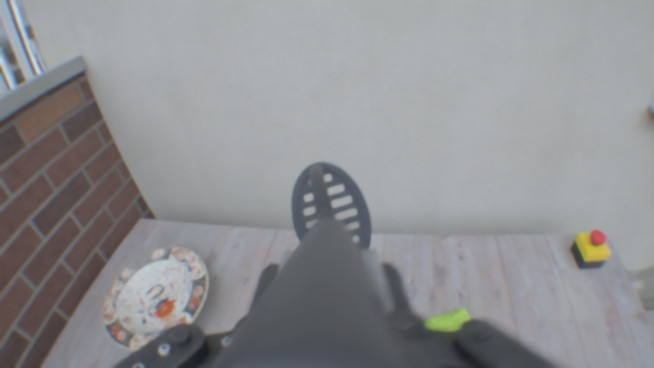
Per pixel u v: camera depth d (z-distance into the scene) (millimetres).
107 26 598
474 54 559
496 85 590
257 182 863
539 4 463
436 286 604
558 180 706
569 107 580
